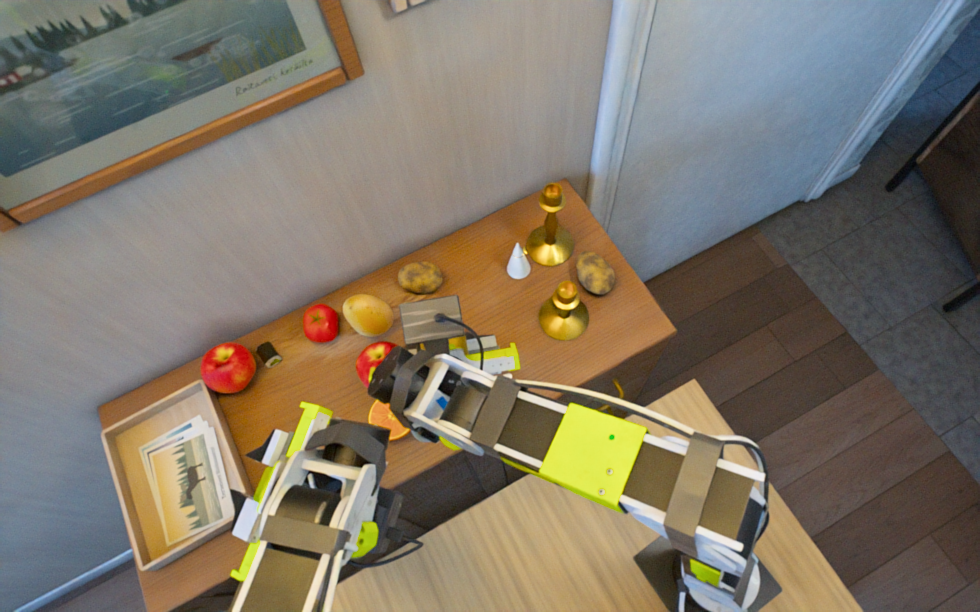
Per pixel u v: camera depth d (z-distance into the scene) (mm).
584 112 1005
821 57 1256
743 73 1156
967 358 1748
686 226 1682
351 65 685
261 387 1010
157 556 905
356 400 990
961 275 1853
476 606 858
